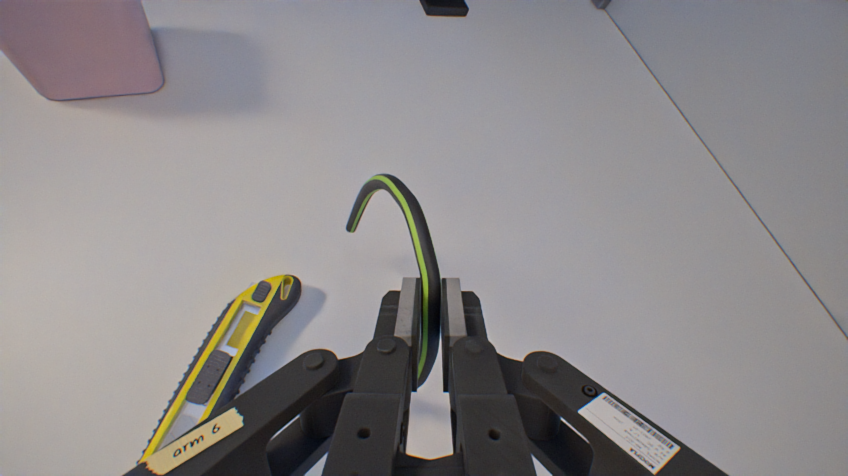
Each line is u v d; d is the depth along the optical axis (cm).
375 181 17.8
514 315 32.2
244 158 31.1
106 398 21.9
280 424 8.4
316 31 40.1
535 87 47.3
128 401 22.1
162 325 24.3
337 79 38.0
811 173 43.8
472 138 40.0
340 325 27.6
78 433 20.9
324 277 28.8
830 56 40.5
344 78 38.4
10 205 24.7
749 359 37.9
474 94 43.2
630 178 45.0
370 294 29.3
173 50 33.7
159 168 28.7
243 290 26.6
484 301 31.9
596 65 53.9
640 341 34.9
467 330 11.8
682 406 33.2
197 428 7.9
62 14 23.6
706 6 49.6
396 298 13.5
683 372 34.8
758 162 48.1
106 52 26.7
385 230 32.1
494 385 9.1
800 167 44.6
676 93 55.1
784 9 43.0
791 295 44.3
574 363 31.9
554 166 41.9
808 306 44.3
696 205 46.5
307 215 30.6
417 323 11.5
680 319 37.6
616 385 32.2
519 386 9.7
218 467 7.3
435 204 34.8
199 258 26.7
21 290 22.9
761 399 36.2
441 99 41.2
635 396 32.2
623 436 7.8
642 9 57.0
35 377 21.3
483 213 36.0
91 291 23.9
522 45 50.5
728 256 44.0
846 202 41.7
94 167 27.3
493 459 6.8
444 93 41.8
